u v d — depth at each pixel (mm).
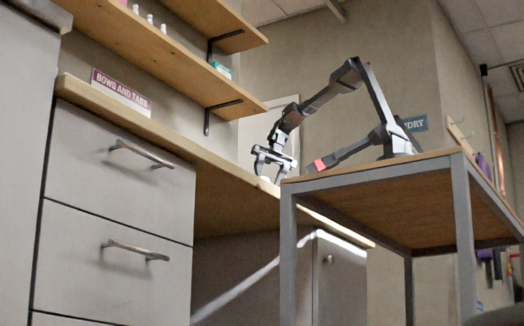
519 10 4097
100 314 1146
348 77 1897
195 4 2444
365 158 3747
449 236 2119
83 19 1971
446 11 4183
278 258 2012
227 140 2702
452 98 3881
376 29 3951
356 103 3885
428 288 3309
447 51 4019
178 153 1418
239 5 2984
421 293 3323
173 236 1365
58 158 1123
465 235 1313
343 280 2075
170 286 1329
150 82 2321
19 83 1056
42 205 1076
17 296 983
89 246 1153
